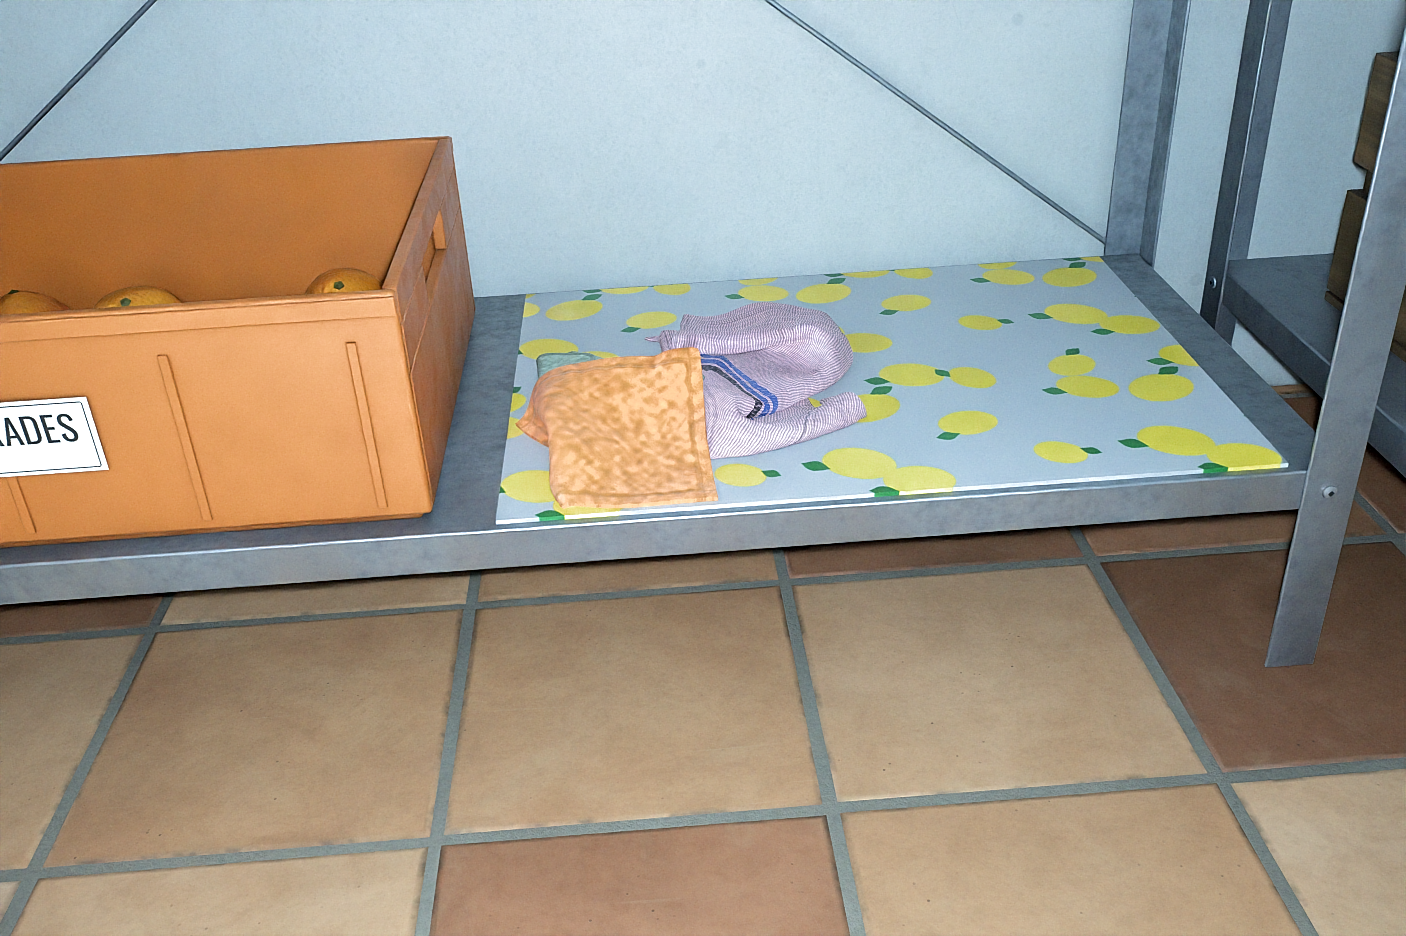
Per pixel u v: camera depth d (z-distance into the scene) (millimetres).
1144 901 749
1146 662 935
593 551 838
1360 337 793
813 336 982
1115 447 875
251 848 816
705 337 988
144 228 1051
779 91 1109
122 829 834
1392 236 761
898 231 1179
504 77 1088
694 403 896
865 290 1127
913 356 1010
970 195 1167
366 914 766
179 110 1084
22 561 818
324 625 1015
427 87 1088
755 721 897
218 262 1069
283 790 859
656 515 832
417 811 837
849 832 805
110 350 759
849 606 1006
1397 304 783
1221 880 760
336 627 1012
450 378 944
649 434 886
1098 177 1166
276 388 779
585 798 840
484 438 932
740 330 1004
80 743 908
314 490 815
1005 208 1175
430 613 1022
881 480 851
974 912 748
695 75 1097
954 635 970
